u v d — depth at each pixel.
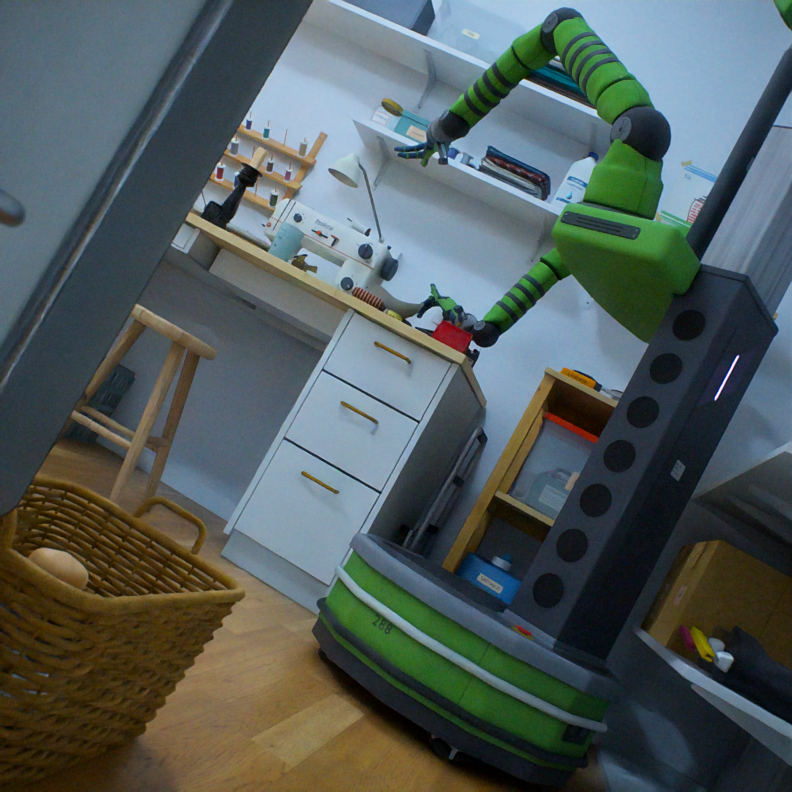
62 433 2.372
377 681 1.649
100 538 1.110
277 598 2.212
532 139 3.037
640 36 3.037
